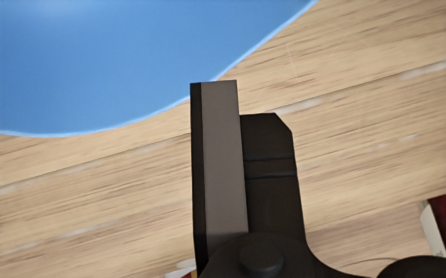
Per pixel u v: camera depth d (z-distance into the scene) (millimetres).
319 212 531
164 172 454
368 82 435
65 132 303
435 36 412
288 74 409
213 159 168
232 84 182
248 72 401
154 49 308
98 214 473
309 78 416
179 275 570
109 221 485
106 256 514
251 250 148
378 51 411
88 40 312
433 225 586
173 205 485
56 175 436
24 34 307
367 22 391
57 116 304
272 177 171
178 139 435
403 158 501
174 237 514
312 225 543
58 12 312
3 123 294
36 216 460
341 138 467
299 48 395
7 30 305
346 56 408
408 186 530
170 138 436
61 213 464
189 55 302
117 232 494
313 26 385
